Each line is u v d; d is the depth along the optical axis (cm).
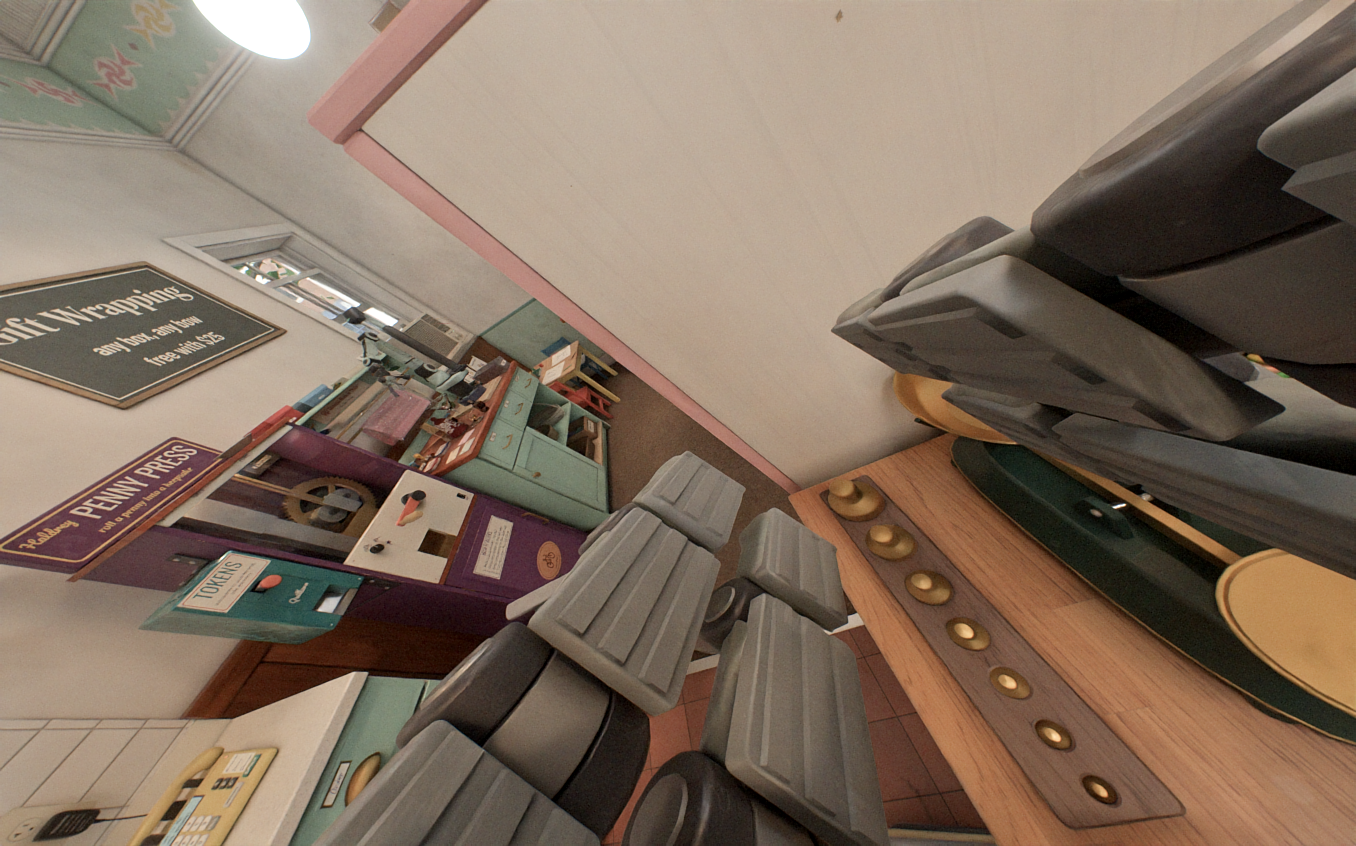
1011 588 37.1
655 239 31.2
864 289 37.0
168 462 118.0
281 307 206.1
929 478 48.8
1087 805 25.7
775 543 8.1
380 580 114.7
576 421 273.5
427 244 280.4
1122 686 29.6
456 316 322.1
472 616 144.0
